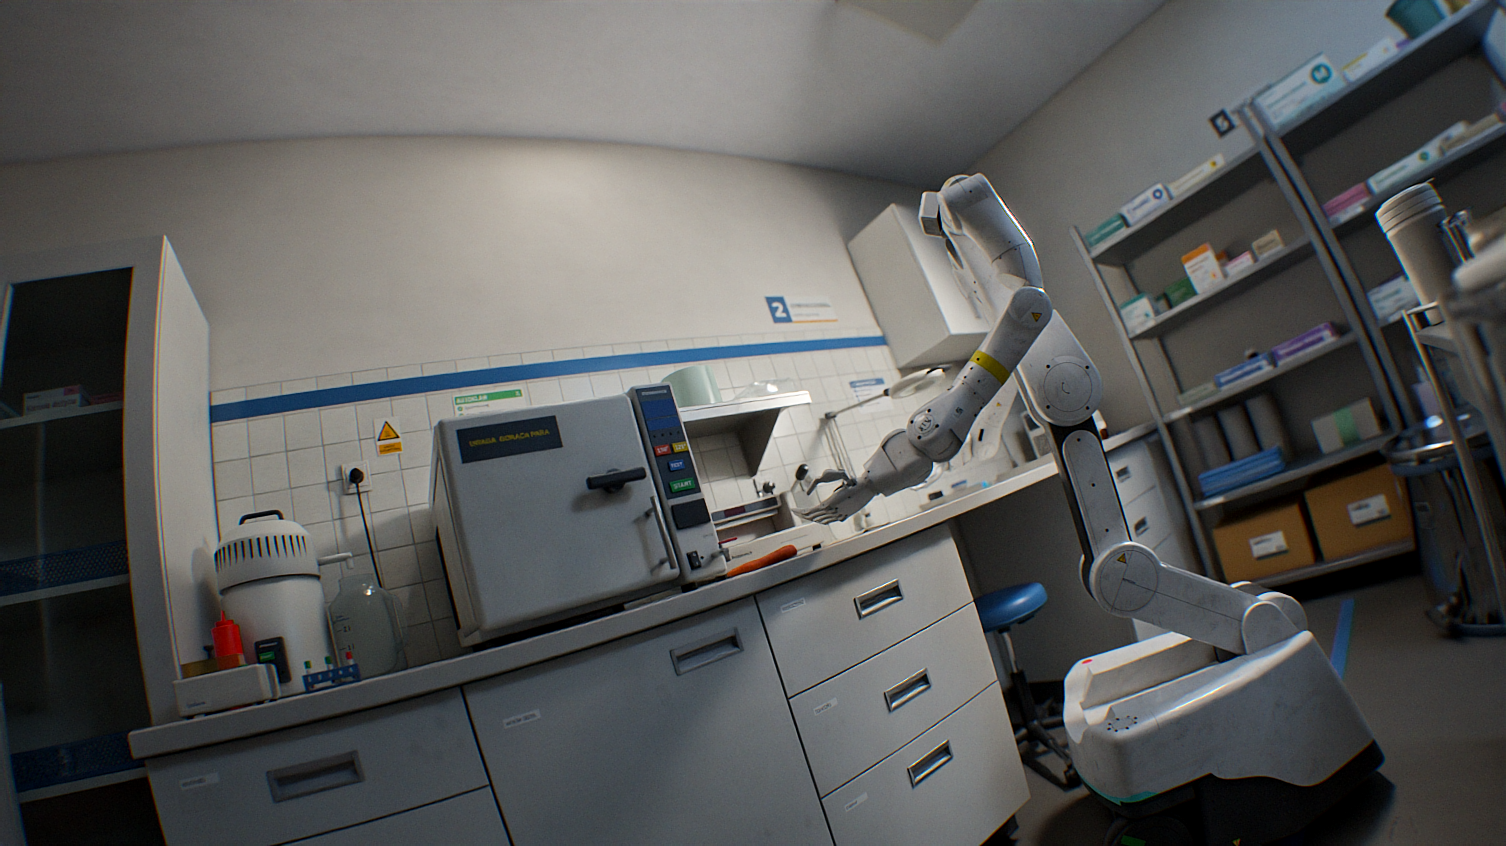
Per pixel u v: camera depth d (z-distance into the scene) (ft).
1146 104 7.380
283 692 3.067
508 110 6.125
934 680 4.141
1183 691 3.092
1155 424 7.534
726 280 7.366
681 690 3.246
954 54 7.254
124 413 2.715
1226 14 5.976
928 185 10.672
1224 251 6.788
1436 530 3.342
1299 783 2.485
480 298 5.696
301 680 3.175
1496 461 2.802
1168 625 3.382
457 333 5.461
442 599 4.609
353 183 5.354
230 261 4.482
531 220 6.287
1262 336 6.686
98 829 2.596
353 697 2.348
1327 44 5.010
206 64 3.851
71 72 3.133
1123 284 8.384
